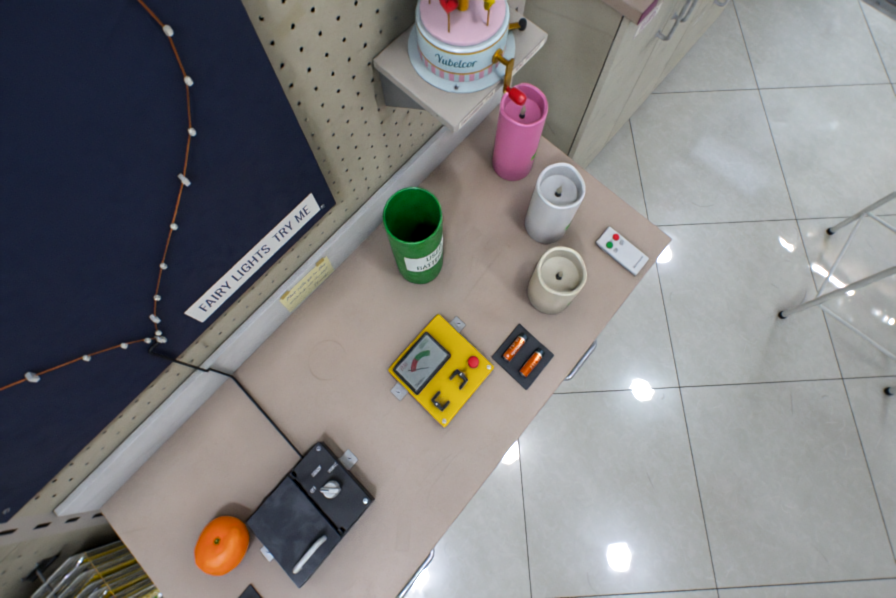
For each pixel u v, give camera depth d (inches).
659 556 57.13
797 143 74.57
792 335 65.31
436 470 26.66
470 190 31.98
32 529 23.13
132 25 11.63
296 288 27.68
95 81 11.78
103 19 11.06
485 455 26.90
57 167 12.38
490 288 29.90
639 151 74.10
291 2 15.66
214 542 23.91
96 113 12.28
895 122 75.76
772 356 64.44
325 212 24.27
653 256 30.56
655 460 60.41
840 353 64.57
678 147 74.32
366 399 27.83
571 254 26.73
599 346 64.82
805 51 80.00
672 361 64.22
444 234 31.01
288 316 29.23
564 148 55.97
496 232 31.05
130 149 13.66
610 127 63.43
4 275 13.11
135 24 11.66
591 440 61.13
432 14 18.77
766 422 61.83
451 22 18.65
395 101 22.46
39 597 25.75
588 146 59.54
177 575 25.08
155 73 12.83
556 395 62.84
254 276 22.89
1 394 15.59
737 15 82.35
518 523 58.20
